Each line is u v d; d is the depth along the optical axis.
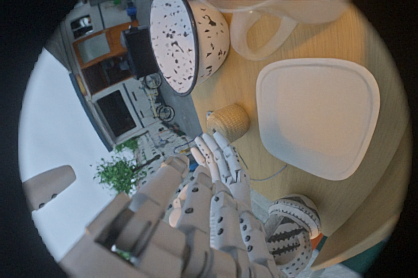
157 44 0.235
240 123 0.238
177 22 0.210
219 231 0.052
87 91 2.510
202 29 0.128
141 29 0.992
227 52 0.203
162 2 0.147
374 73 0.066
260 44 0.156
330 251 0.135
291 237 0.160
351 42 0.070
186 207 0.052
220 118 0.230
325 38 0.090
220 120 0.228
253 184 0.382
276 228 0.181
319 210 0.208
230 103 0.284
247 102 0.242
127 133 3.590
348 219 0.146
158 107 3.629
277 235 0.169
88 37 1.885
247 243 0.058
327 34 0.085
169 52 0.258
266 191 0.341
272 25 0.126
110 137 3.296
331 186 0.169
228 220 0.058
